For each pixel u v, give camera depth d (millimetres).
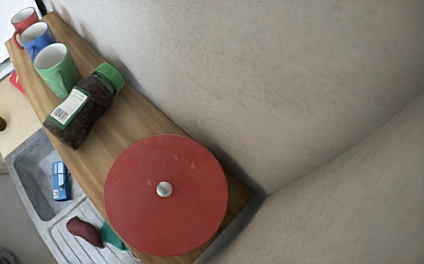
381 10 76
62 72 381
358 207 80
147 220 247
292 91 158
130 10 263
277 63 153
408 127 76
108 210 253
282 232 147
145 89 415
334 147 155
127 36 322
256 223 238
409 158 63
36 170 992
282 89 165
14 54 520
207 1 164
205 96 264
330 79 126
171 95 340
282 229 152
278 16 128
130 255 682
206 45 202
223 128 281
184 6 188
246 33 157
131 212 252
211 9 167
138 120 410
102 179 344
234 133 268
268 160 247
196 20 189
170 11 207
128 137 390
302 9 112
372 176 87
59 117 318
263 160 255
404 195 53
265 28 141
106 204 257
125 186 271
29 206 744
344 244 69
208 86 245
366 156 108
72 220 688
